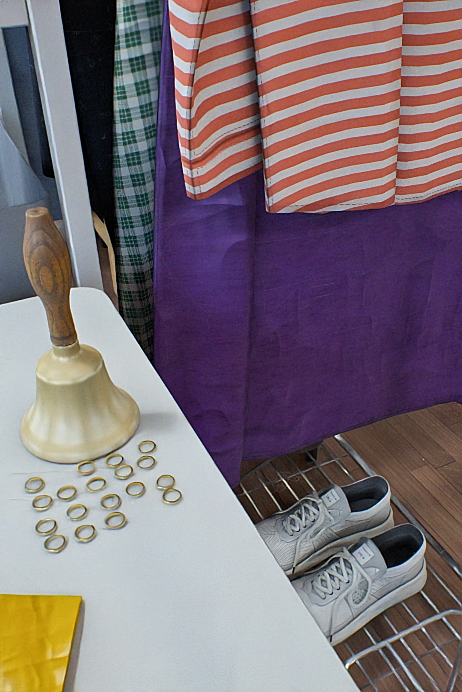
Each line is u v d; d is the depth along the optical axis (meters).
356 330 0.786
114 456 0.436
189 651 0.322
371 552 0.975
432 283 0.795
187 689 0.307
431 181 0.541
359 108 0.474
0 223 0.616
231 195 0.606
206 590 0.350
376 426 1.558
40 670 0.306
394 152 0.500
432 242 0.760
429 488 1.393
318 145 0.483
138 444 0.445
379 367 0.836
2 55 0.871
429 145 0.519
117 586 0.353
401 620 1.143
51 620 0.328
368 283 0.754
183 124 0.413
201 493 0.407
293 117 0.459
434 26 0.467
